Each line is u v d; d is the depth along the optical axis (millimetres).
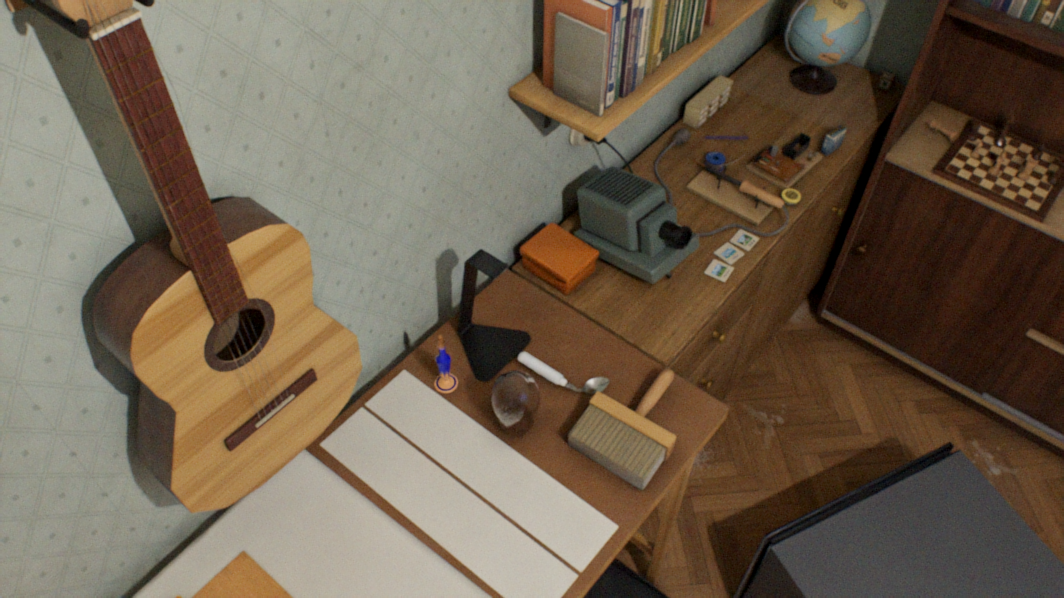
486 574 1428
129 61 830
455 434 1602
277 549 1455
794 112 2301
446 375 1642
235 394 1217
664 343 1795
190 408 1156
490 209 1773
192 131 1087
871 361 2707
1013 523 1899
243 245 1085
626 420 1560
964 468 1988
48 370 1093
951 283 2349
